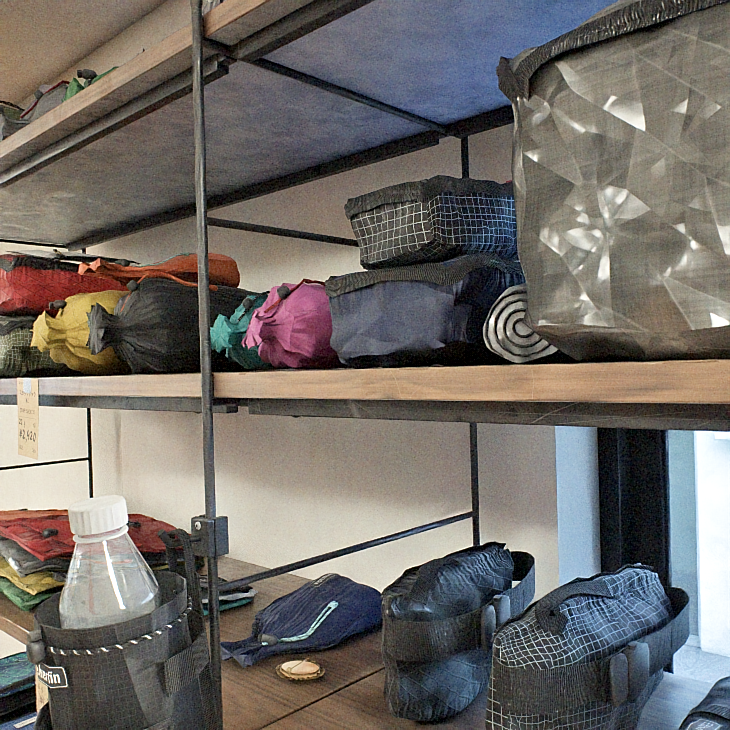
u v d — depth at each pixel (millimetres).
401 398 410
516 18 519
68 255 992
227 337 716
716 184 283
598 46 324
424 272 501
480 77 626
